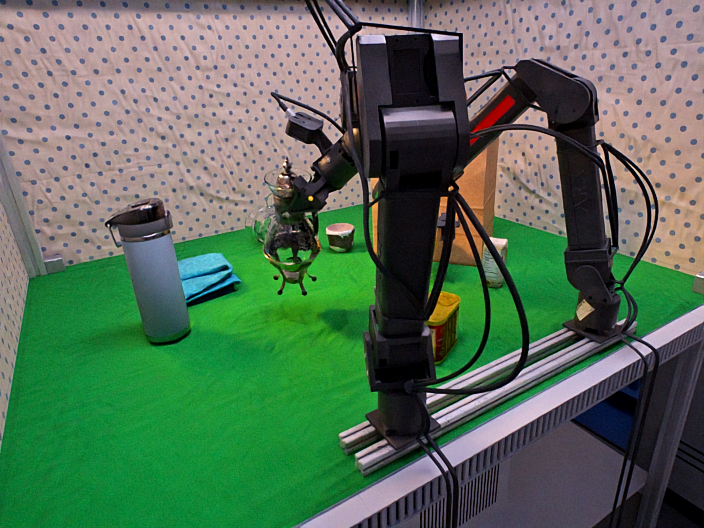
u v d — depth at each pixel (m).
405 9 1.492
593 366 0.716
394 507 0.516
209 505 0.514
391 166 0.407
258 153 1.387
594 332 0.751
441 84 0.377
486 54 1.315
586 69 1.078
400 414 0.547
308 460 0.566
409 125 0.370
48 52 1.062
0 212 1.022
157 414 0.658
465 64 1.391
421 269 0.462
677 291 0.922
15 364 0.795
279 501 0.514
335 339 0.818
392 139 0.368
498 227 1.331
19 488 0.550
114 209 1.232
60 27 1.059
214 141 1.310
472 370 0.716
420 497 0.537
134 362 0.782
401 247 0.441
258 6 1.261
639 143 1.015
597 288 0.706
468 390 0.469
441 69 0.379
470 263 1.082
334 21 1.383
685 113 0.927
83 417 0.660
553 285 0.972
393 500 0.512
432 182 0.406
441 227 0.960
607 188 0.678
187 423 0.637
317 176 0.718
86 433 0.630
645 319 0.830
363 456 0.544
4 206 1.075
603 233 0.708
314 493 0.522
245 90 1.311
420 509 0.544
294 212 0.758
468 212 0.391
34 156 1.107
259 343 0.818
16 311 0.914
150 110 1.204
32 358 0.810
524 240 1.224
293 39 1.337
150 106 1.201
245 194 1.405
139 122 1.199
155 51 1.169
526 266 1.069
